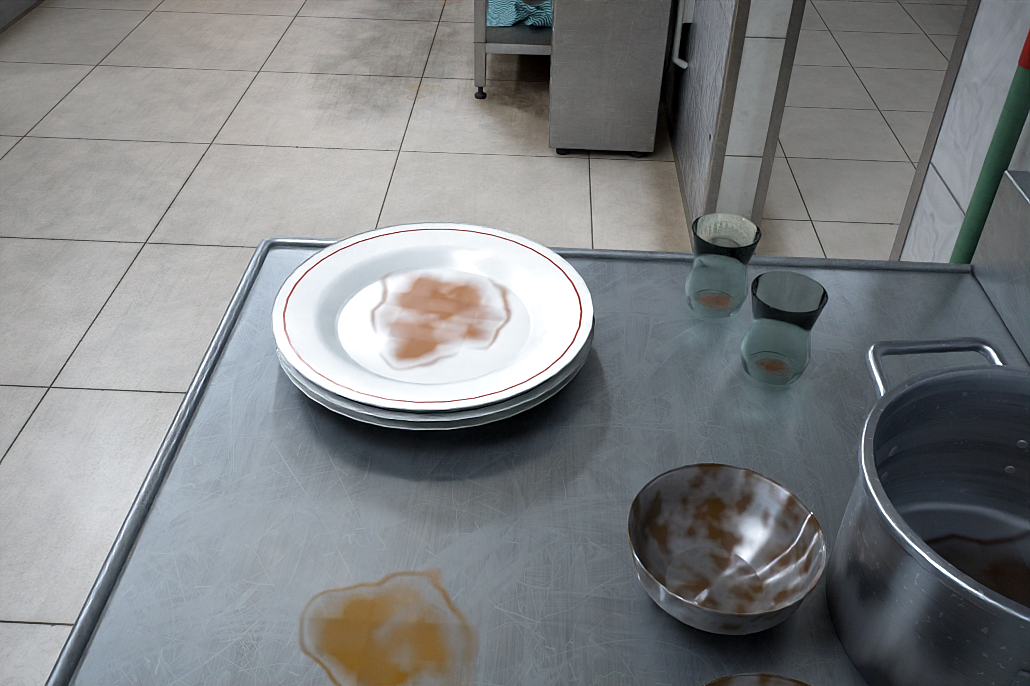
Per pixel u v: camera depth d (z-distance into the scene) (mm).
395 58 3647
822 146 3129
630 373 749
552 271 795
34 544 1743
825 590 587
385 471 658
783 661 546
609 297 831
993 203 840
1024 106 810
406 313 768
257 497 636
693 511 614
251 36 3795
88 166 2900
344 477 653
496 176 2911
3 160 2918
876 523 498
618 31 2769
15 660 1553
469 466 664
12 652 1565
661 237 2650
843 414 716
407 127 3169
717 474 606
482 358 725
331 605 569
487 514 629
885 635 507
